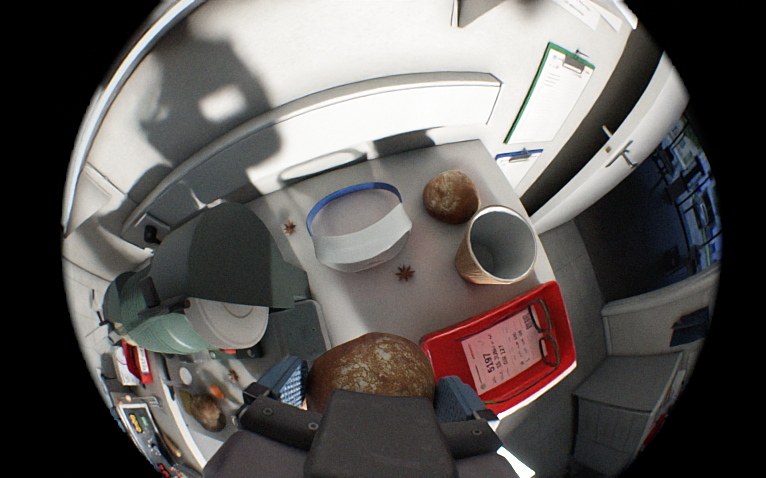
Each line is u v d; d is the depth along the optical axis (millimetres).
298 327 297
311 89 230
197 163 209
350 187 369
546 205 694
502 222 269
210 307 117
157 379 207
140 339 92
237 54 129
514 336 276
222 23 75
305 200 385
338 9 128
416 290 320
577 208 905
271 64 168
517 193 847
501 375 254
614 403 370
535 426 771
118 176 113
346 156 386
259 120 223
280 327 294
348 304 314
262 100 211
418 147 421
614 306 893
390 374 105
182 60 81
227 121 210
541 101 320
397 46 200
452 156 414
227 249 135
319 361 120
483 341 278
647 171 1682
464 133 409
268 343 289
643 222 1286
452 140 424
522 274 214
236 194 357
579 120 399
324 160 376
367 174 400
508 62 235
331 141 291
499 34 180
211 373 254
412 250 343
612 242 1228
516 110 357
